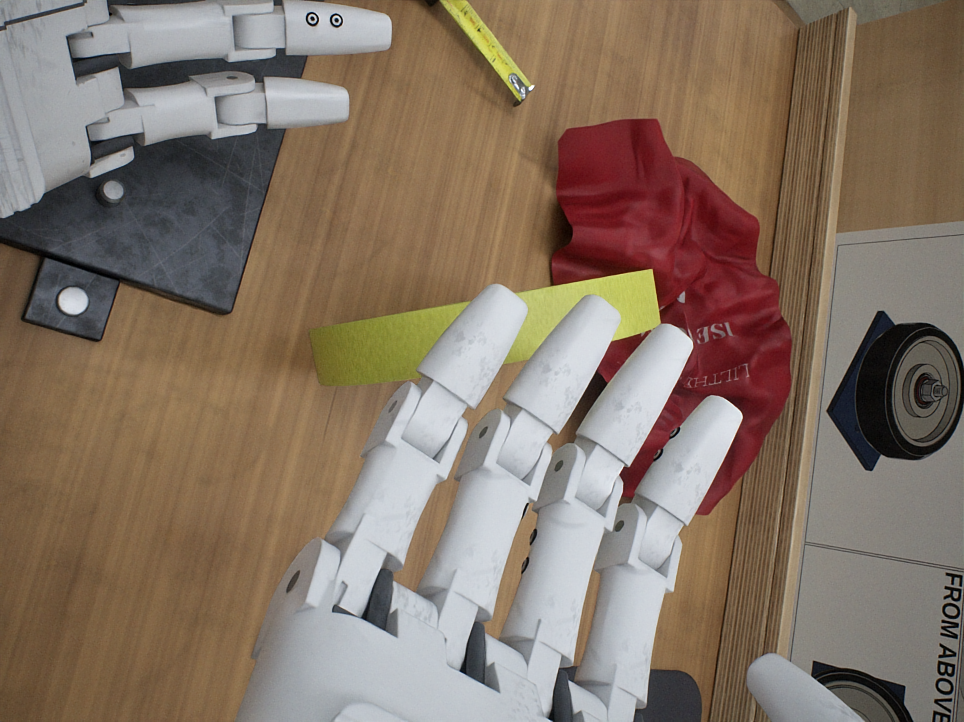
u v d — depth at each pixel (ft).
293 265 0.922
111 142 0.572
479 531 0.432
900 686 1.256
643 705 0.458
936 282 1.410
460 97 1.097
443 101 1.077
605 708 0.433
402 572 1.004
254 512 0.879
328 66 0.962
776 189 1.645
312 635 0.323
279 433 0.903
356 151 0.984
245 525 0.872
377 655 0.323
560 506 0.483
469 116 1.106
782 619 1.362
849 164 1.604
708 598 1.432
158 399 0.816
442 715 0.318
